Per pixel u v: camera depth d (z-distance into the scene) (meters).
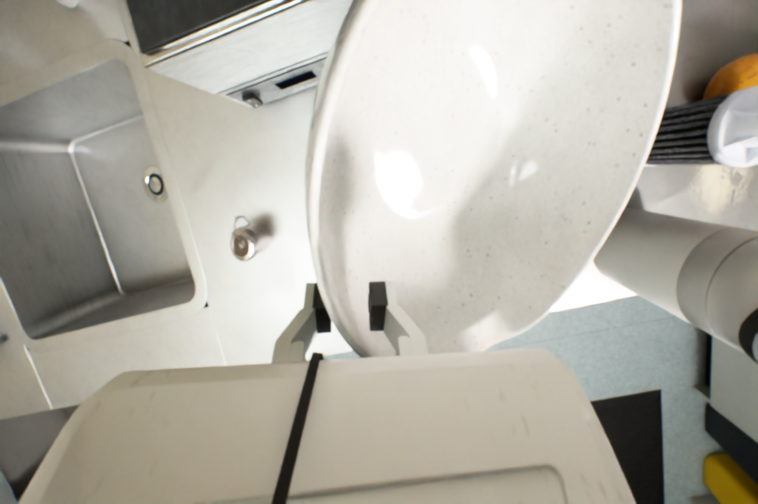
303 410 0.098
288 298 0.509
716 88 0.350
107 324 0.562
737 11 0.360
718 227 0.290
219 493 0.085
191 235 0.505
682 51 0.375
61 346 0.586
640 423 1.415
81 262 0.711
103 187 0.732
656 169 0.405
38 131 0.622
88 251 0.729
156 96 0.464
